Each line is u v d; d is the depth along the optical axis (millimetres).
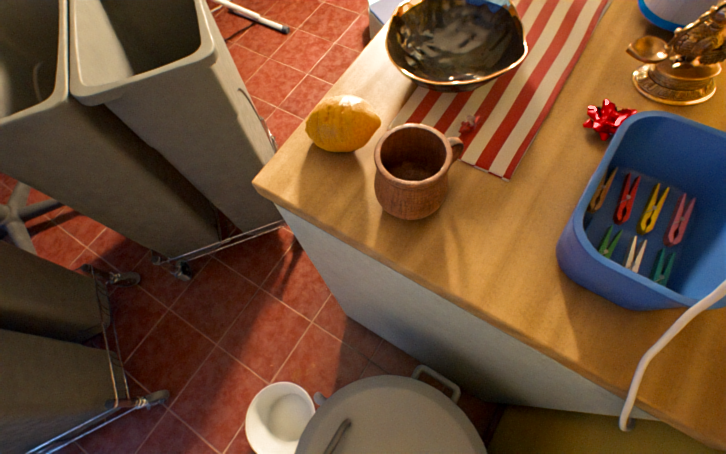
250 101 1198
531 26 590
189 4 1011
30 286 994
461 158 497
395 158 462
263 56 1928
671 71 493
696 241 404
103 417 1123
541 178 478
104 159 812
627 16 585
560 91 534
